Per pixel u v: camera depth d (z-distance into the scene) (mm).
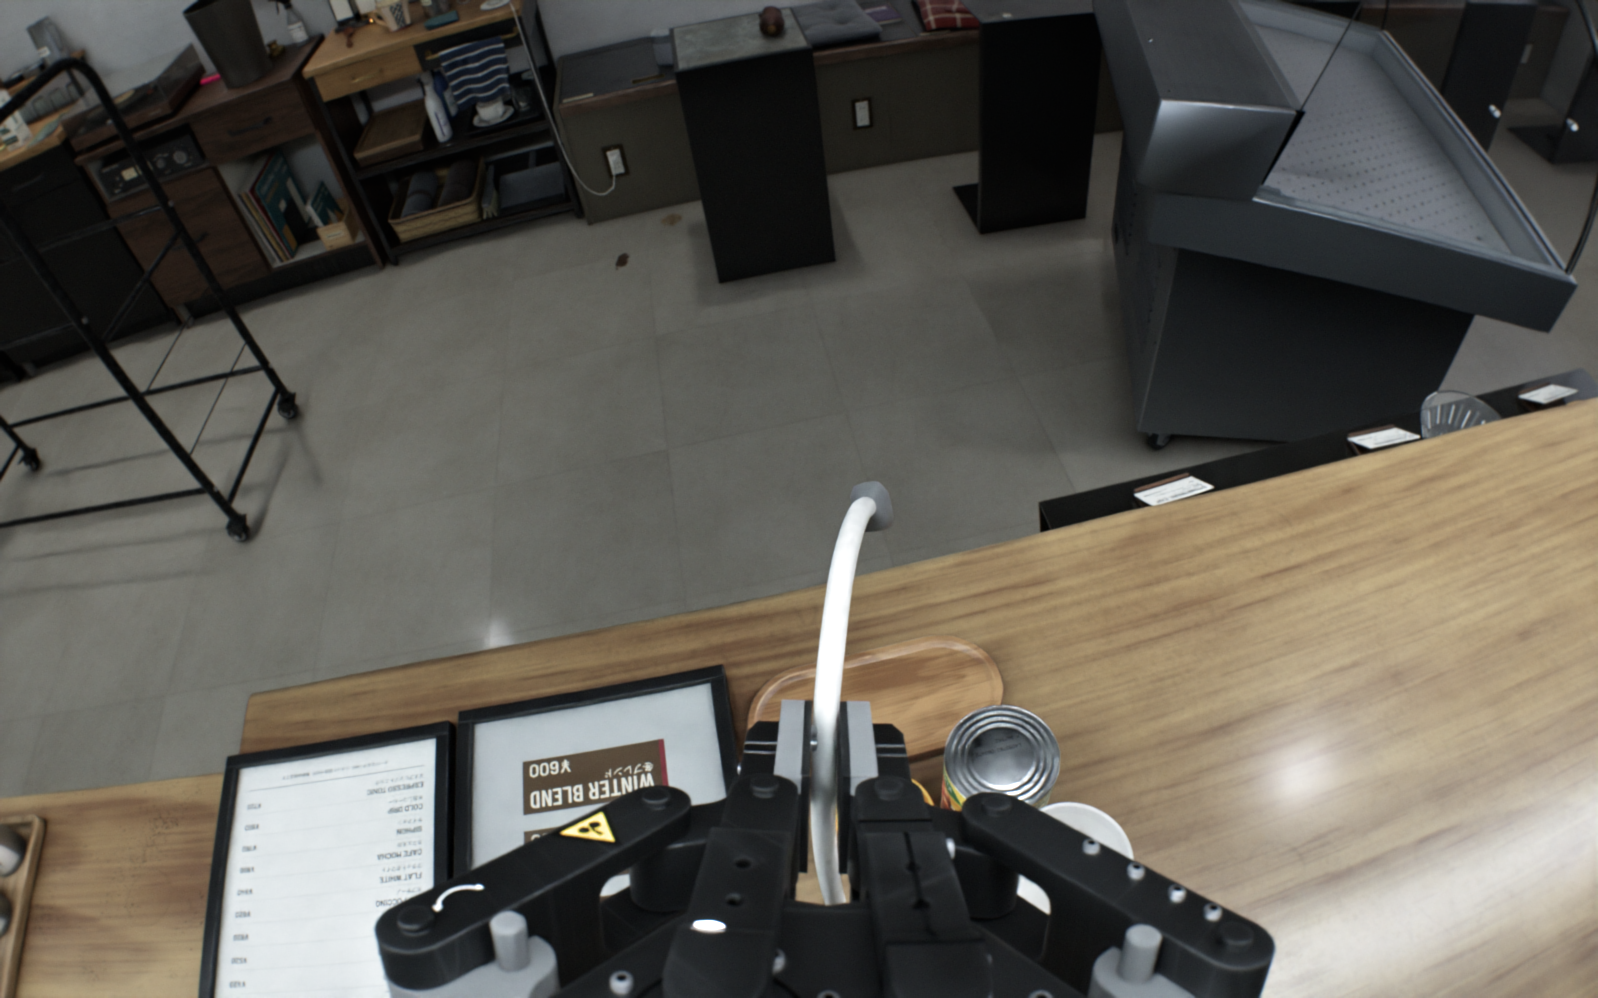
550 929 120
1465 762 585
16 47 2332
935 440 2151
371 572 2068
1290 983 508
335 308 2869
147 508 2323
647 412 2326
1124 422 2123
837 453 2158
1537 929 489
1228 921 110
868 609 756
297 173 3032
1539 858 522
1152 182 1303
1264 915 543
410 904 112
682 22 2951
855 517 214
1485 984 474
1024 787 537
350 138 2813
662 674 735
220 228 2685
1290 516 764
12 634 2048
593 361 2490
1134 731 653
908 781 154
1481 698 617
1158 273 1754
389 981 104
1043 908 571
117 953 630
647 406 2341
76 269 2663
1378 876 544
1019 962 107
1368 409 1769
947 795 572
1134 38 1402
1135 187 2031
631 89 2652
